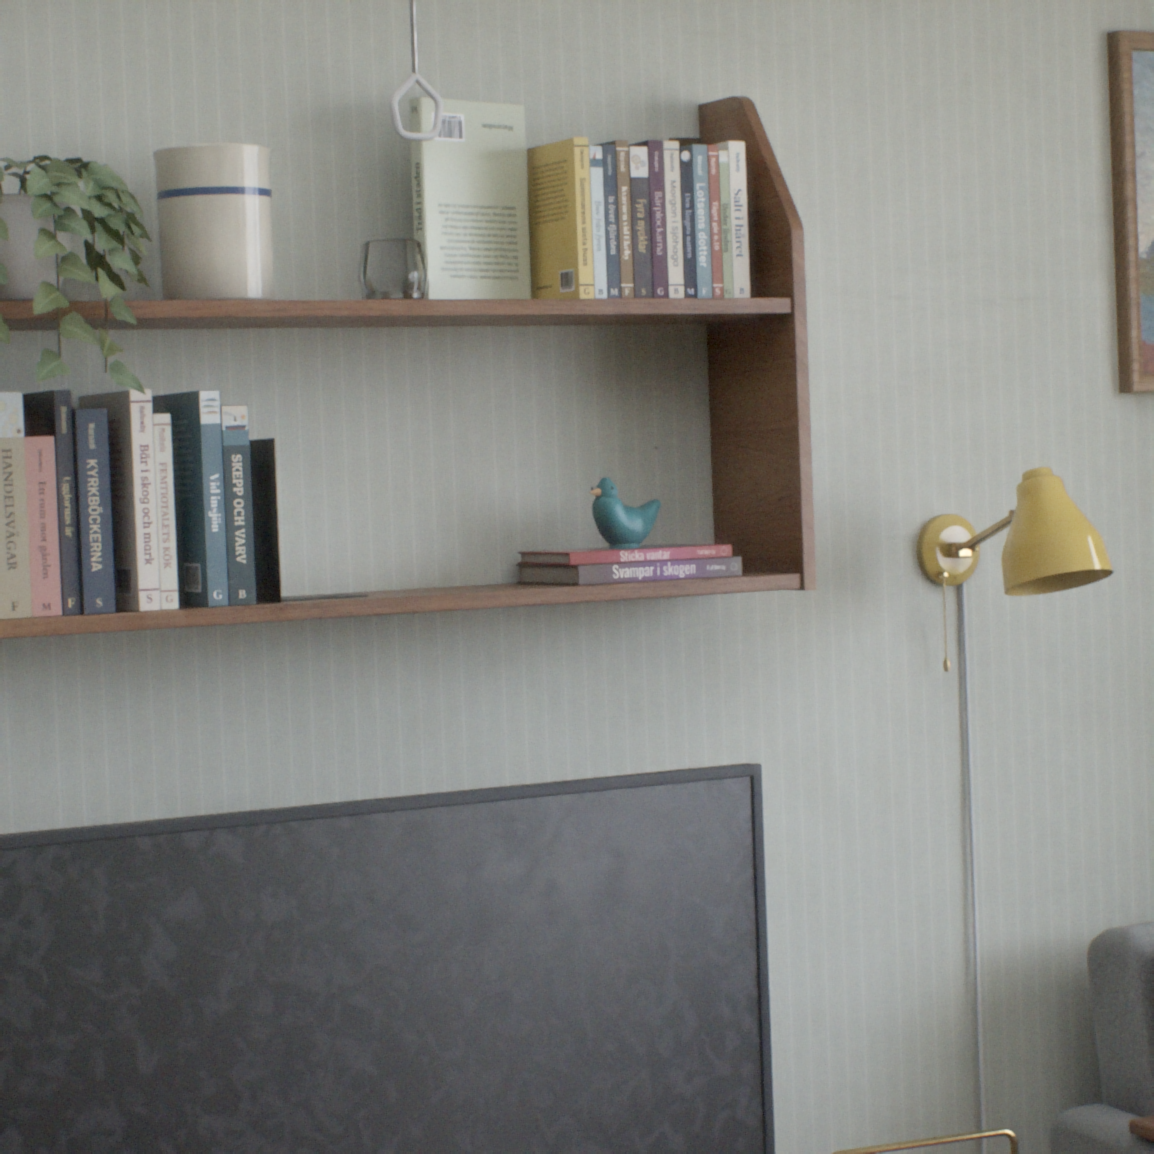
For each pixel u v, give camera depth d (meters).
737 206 3.286
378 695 3.245
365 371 3.232
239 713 3.165
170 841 2.915
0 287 2.863
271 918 2.969
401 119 3.250
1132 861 3.768
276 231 3.179
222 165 2.982
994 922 3.662
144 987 2.904
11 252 2.851
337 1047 3.007
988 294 3.644
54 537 2.887
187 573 3.011
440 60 3.272
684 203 3.252
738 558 3.272
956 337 3.621
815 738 3.528
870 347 3.559
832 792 3.541
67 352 3.066
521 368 3.327
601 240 3.201
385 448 3.245
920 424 3.597
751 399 3.364
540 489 3.341
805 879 3.524
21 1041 2.843
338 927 3.006
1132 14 3.749
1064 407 3.704
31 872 2.846
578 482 3.365
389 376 3.247
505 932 3.100
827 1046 3.542
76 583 2.898
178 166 2.987
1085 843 3.730
